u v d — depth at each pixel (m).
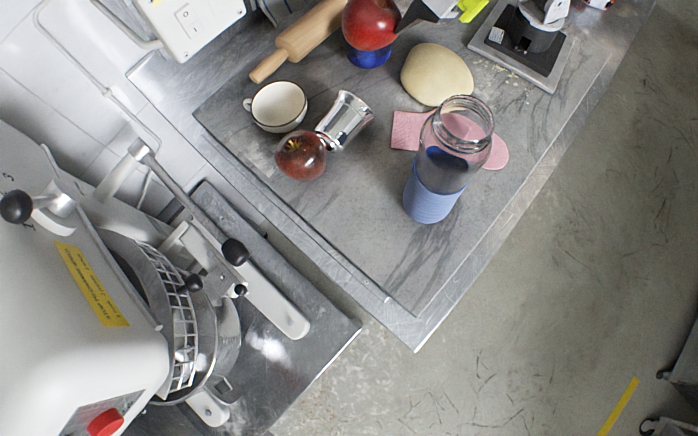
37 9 0.282
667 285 1.376
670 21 1.853
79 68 0.400
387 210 0.507
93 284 0.255
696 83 1.700
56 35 0.340
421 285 0.481
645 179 1.511
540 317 1.357
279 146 0.464
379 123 0.541
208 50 0.595
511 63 0.561
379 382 1.306
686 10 1.916
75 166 0.524
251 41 0.617
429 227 0.500
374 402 1.286
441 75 0.523
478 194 0.512
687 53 1.772
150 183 0.742
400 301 0.476
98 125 0.516
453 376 1.307
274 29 0.624
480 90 0.558
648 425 1.158
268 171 0.523
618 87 1.653
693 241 1.428
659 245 1.425
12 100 0.339
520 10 0.495
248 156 0.530
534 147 0.532
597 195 1.487
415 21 0.329
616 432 1.218
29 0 0.271
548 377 1.295
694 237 1.433
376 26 0.341
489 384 1.296
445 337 1.345
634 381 1.272
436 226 0.501
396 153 0.528
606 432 1.221
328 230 0.500
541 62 0.546
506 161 0.524
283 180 0.519
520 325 1.351
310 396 1.292
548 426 1.243
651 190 1.496
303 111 0.493
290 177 0.479
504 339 1.339
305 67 0.571
